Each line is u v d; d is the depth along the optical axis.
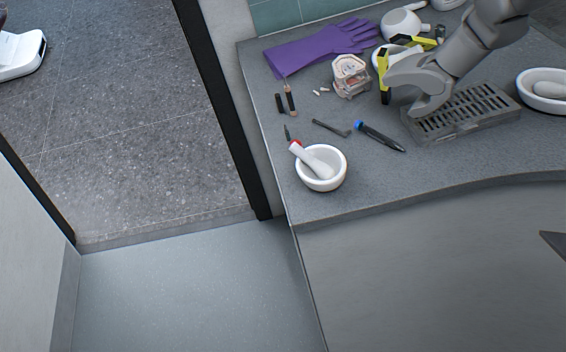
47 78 3.338
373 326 1.217
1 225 1.595
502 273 1.049
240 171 1.752
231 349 1.569
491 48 0.730
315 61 1.249
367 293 1.120
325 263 1.039
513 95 0.954
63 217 2.163
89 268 2.033
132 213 2.180
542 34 1.047
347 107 1.100
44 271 1.762
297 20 1.384
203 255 1.893
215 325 1.655
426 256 1.028
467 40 0.753
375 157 0.970
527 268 1.029
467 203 0.919
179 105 2.631
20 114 3.114
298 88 1.202
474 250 1.009
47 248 1.832
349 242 0.993
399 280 1.086
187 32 1.412
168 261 1.928
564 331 1.135
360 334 1.244
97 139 2.655
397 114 1.032
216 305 1.713
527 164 0.841
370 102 1.086
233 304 1.693
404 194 0.882
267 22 1.390
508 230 0.963
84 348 1.753
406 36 1.071
